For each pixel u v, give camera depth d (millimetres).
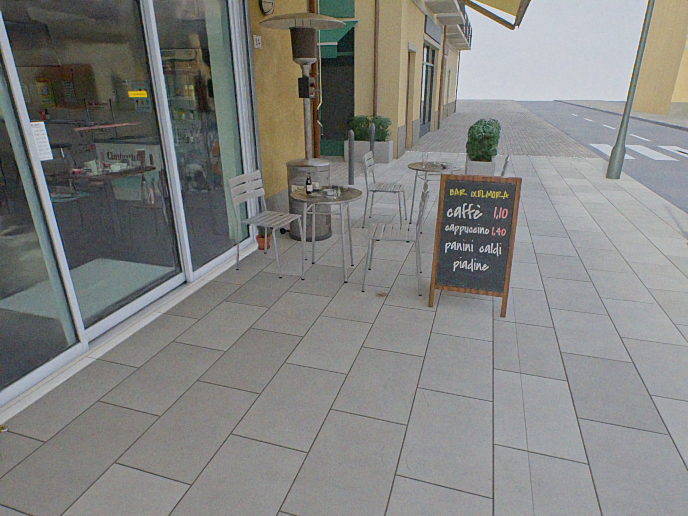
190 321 3057
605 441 2008
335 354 2672
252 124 4203
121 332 2922
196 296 3423
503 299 3071
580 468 1867
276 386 2388
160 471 1862
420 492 1760
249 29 3908
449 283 3174
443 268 3176
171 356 2659
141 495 1752
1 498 1741
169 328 2969
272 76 4539
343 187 3668
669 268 3905
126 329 2960
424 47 12816
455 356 2645
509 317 3089
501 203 3017
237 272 3864
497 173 8218
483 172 6739
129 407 2235
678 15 23911
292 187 4469
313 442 2013
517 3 3822
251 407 2232
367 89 9512
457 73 26733
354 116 9500
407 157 10130
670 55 24407
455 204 3107
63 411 2210
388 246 4479
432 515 1665
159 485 1795
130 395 2322
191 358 2638
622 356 2638
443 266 3175
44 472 1859
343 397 2301
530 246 4460
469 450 1962
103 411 2209
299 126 5320
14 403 2267
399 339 2826
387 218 5432
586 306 3240
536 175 8013
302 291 3498
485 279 3098
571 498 1731
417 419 2146
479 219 3070
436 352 2686
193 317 3111
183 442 2014
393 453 1947
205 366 2561
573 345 2753
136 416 2175
